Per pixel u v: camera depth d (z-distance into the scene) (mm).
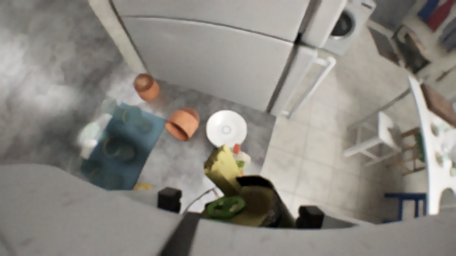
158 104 512
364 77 1668
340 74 1672
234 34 342
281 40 311
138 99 524
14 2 122
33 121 256
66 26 264
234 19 305
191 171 420
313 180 1177
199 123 480
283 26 277
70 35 286
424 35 1479
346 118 1413
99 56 404
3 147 182
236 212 89
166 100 518
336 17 213
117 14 402
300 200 1116
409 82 727
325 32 247
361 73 1697
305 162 1245
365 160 1218
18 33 159
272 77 421
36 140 272
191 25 357
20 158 229
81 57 345
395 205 996
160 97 524
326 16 220
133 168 418
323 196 1115
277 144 1320
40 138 284
